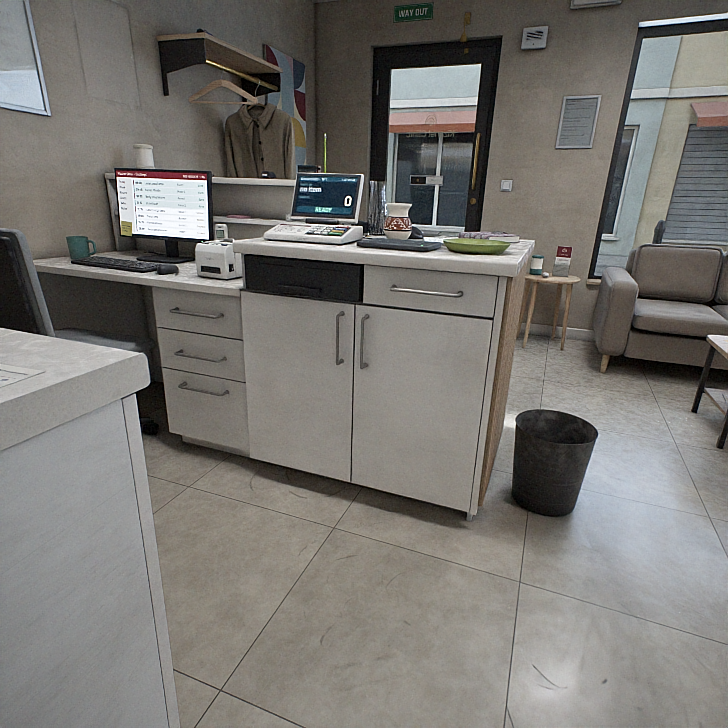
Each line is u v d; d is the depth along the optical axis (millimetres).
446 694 1102
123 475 501
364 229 1980
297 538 1569
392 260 1391
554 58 3393
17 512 403
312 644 1209
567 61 3372
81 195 2249
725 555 1571
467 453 1523
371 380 1567
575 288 3791
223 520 1643
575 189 3586
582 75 3365
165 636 609
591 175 3523
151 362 2749
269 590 1365
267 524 1630
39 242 2103
